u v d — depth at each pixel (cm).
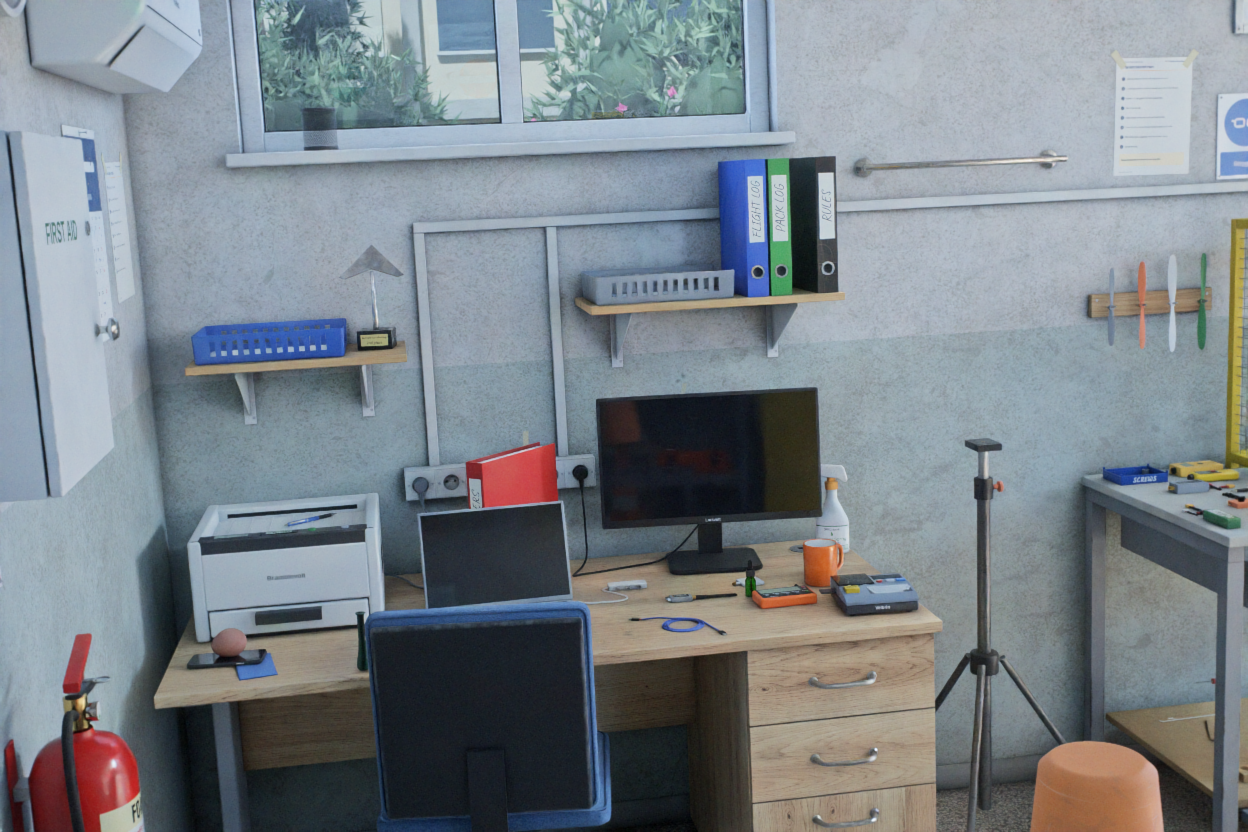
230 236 344.4
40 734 224.2
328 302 350.6
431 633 273.5
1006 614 393.3
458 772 280.8
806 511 355.3
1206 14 375.9
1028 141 373.4
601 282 333.2
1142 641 401.4
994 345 380.6
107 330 212.0
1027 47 369.4
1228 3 376.4
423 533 324.5
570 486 363.1
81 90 289.8
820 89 362.3
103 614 275.1
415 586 349.6
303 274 348.6
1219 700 330.8
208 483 352.7
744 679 306.3
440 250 353.1
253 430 352.4
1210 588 345.7
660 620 315.3
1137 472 385.1
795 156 363.9
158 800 317.3
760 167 333.5
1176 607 401.5
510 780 281.6
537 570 328.1
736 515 354.4
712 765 347.4
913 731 311.6
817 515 355.6
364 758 370.0
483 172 351.8
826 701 307.2
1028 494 388.8
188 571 355.2
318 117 346.6
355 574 316.8
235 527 335.1
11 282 180.3
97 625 269.3
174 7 284.8
